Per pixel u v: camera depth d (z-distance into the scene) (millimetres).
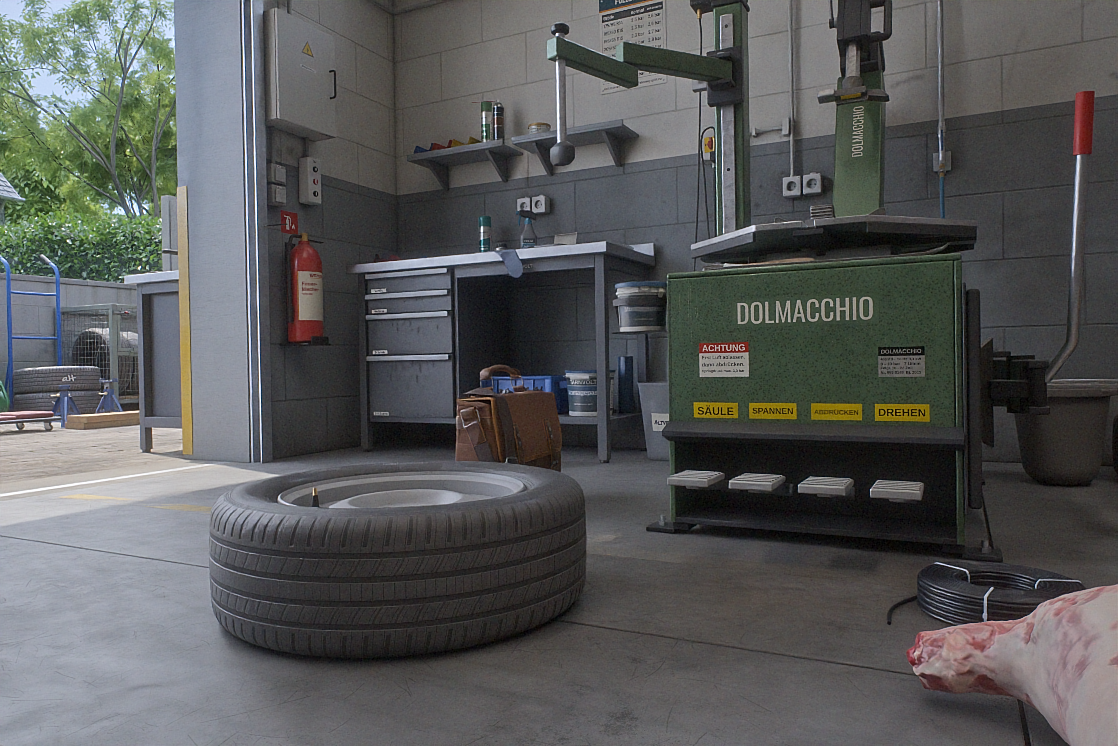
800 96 3202
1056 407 2310
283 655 1086
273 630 1064
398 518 1055
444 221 4013
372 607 1036
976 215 2922
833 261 1653
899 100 3034
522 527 1120
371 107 3975
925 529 1613
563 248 3071
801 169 3205
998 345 2897
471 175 3933
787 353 1663
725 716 878
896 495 1373
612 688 958
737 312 1710
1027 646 810
